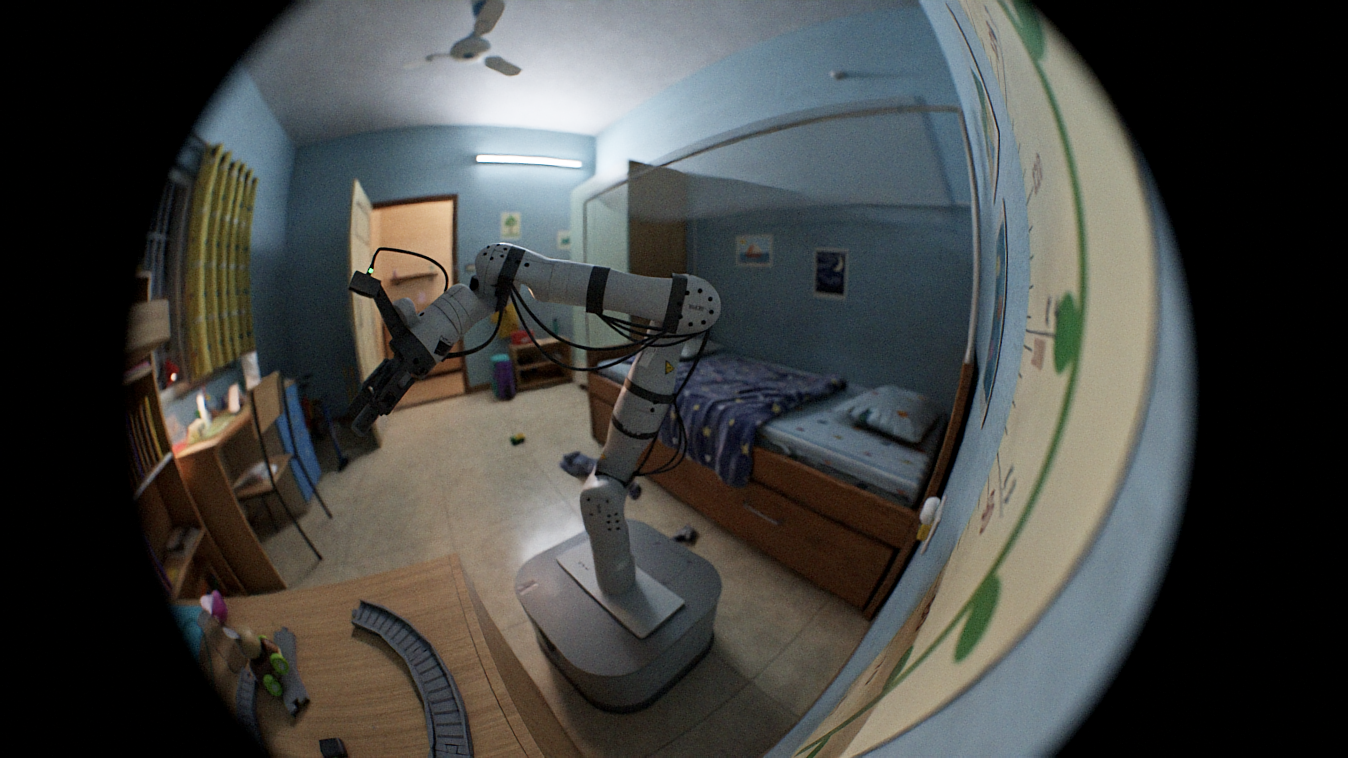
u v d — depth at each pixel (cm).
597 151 317.8
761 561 117.4
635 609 67.7
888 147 111.6
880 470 81.5
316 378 200.8
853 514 84.9
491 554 116.7
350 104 107.8
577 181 322.2
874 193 128.2
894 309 138.5
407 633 28.1
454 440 214.2
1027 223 10.9
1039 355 9.1
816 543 97.4
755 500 117.2
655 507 154.0
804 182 157.8
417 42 83.5
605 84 202.7
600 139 308.4
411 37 75.7
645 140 252.8
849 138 126.1
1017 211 13.5
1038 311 9.5
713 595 72.5
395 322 34.0
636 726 56.2
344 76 72.9
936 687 5.6
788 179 165.1
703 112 195.3
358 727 11.2
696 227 234.0
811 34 107.0
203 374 45.9
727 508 130.4
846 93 114.1
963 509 23.1
